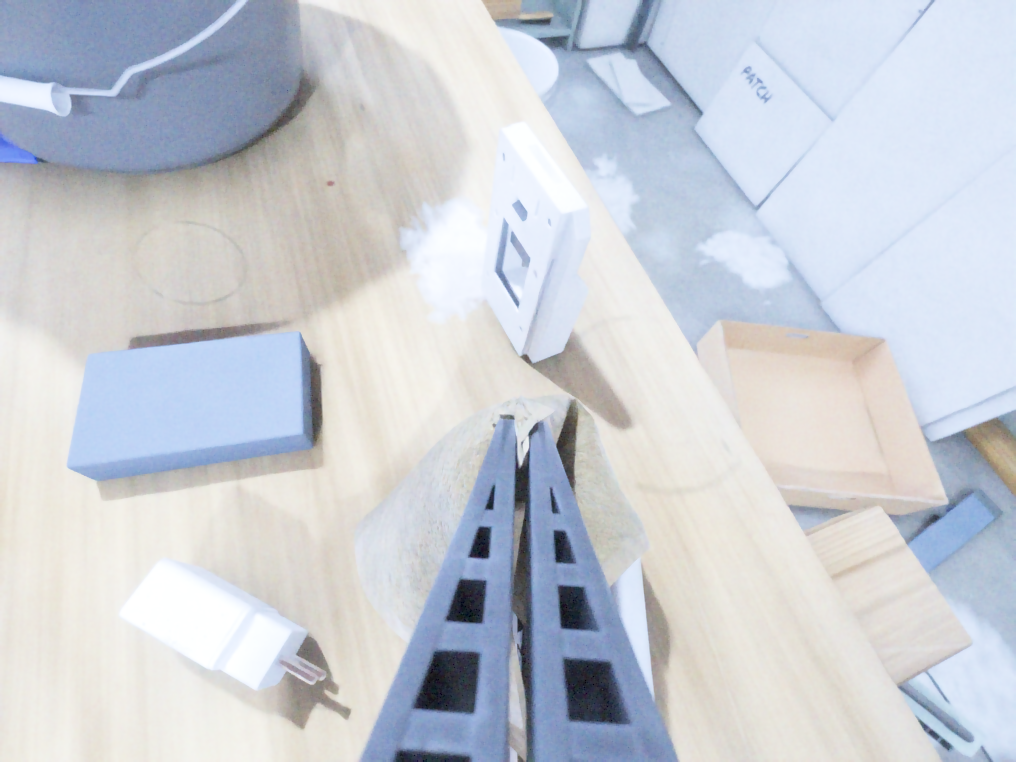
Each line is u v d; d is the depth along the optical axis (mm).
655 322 360
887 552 315
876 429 1214
